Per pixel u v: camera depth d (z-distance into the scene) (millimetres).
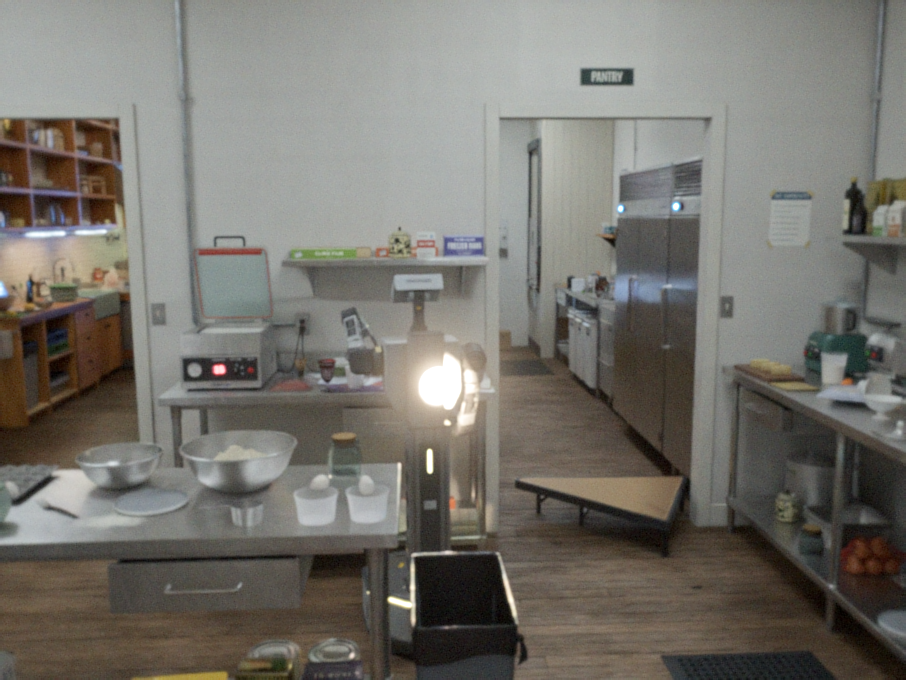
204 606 2143
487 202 4298
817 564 3630
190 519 2222
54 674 3164
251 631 3483
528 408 7510
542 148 9822
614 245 9813
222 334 3860
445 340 3266
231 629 3502
